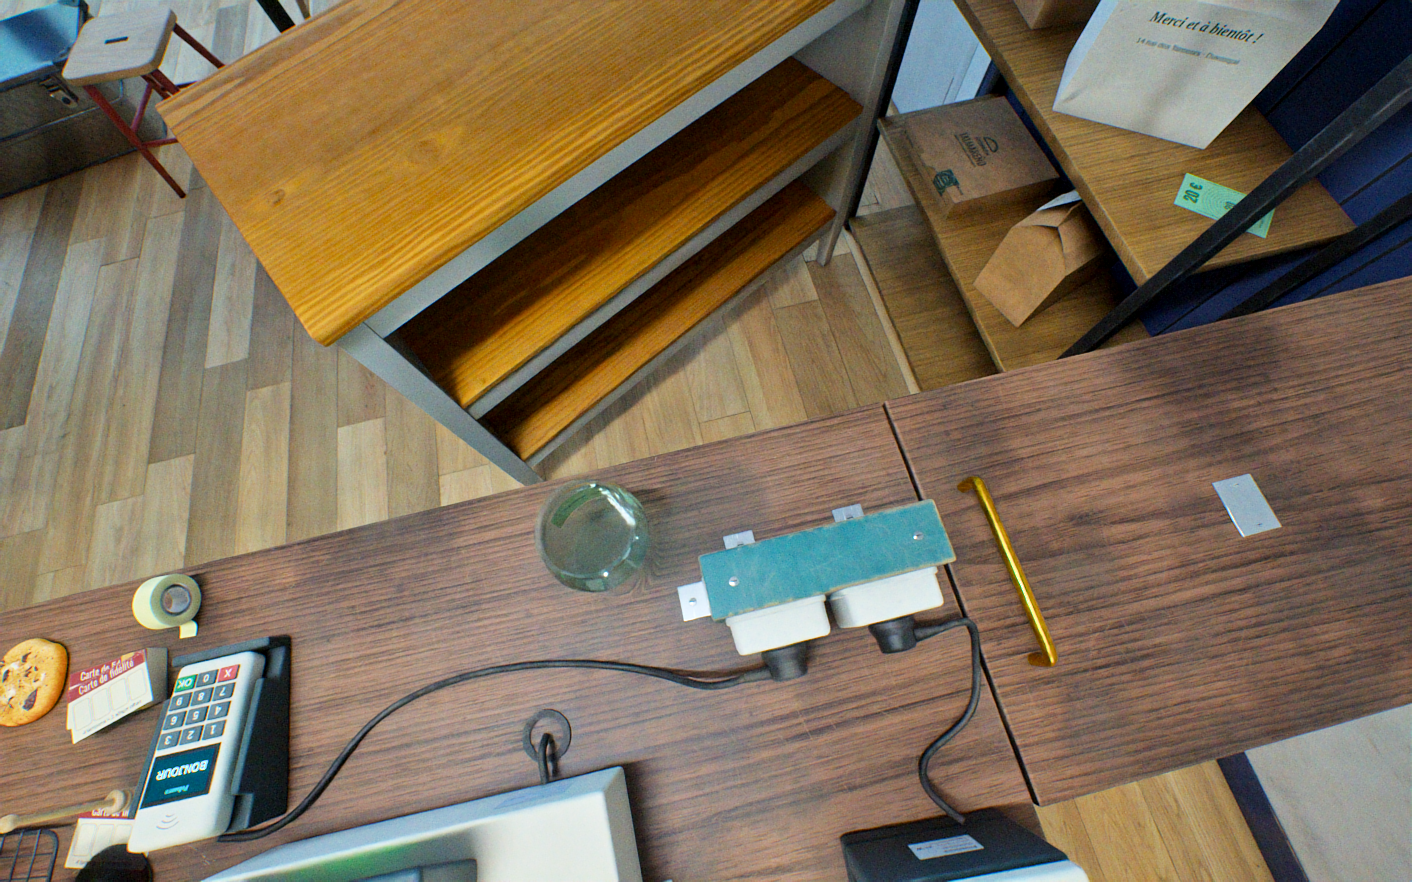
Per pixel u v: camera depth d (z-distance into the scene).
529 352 1.025
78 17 1.912
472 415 1.047
